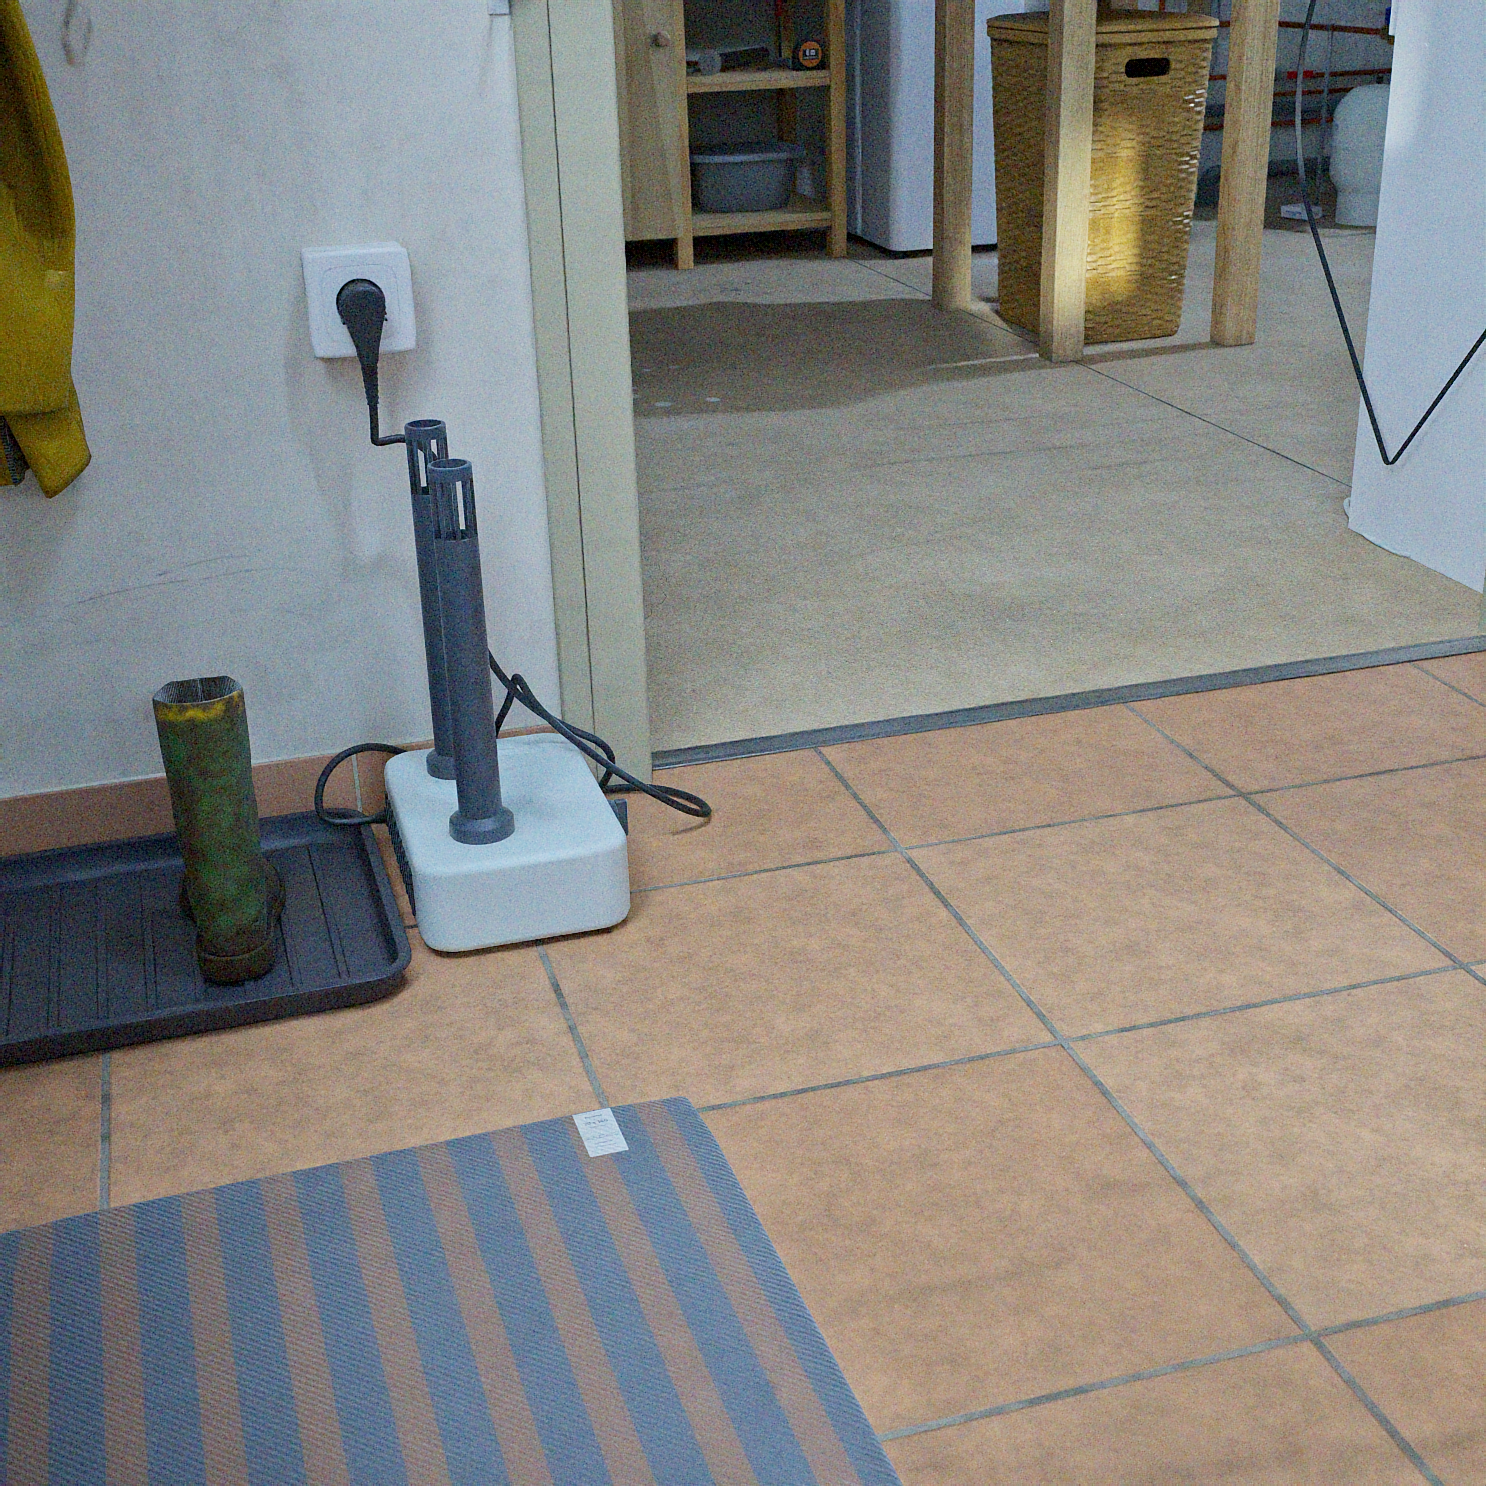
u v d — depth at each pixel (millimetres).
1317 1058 1368
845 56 4603
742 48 4722
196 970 1513
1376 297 2375
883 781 1821
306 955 1538
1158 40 3362
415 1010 1463
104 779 1692
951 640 2164
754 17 4702
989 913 1578
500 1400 1069
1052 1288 1149
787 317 3901
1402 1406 1051
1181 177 3491
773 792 1806
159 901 1631
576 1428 1047
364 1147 1302
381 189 1575
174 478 1614
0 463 1522
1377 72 5177
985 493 2699
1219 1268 1162
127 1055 1417
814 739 1910
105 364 1565
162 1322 1136
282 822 1718
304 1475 1020
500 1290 1153
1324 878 1617
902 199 4437
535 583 1737
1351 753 1849
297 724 1723
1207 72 3457
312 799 1744
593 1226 1207
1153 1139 1284
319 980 1501
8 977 1511
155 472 1608
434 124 1568
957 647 2143
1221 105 5082
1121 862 1654
